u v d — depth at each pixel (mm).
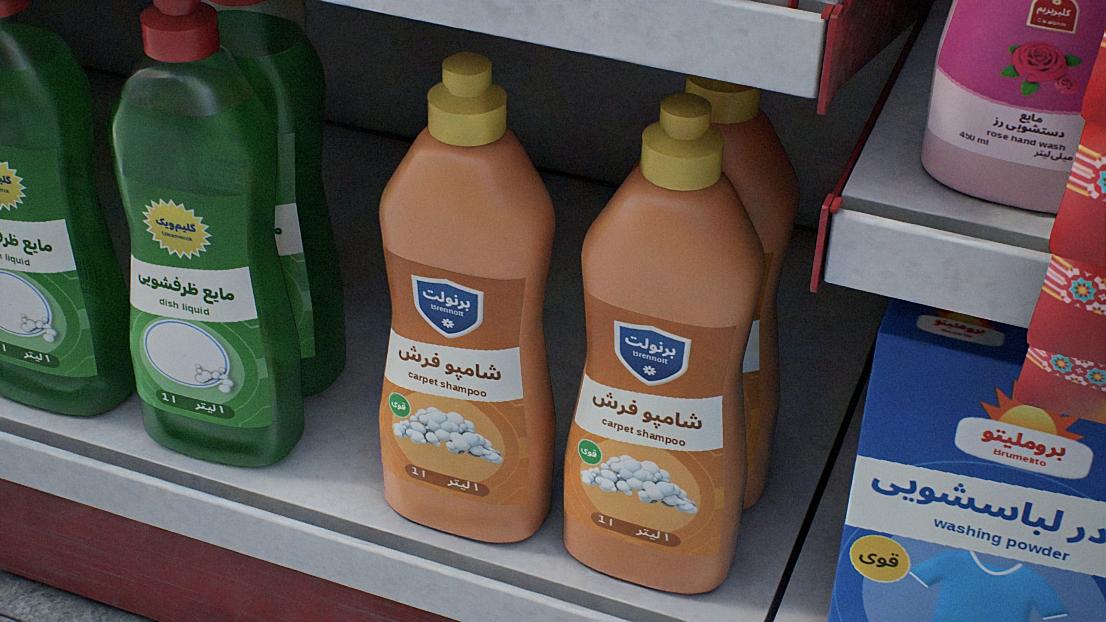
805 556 857
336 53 1191
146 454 910
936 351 692
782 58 615
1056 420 689
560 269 1073
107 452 916
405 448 838
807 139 1087
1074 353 566
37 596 1011
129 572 972
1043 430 694
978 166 643
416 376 812
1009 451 706
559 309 1036
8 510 983
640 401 773
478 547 856
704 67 630
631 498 801
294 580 918
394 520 871
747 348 821
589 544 832
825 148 1085
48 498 962
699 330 737
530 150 1174
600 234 736
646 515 804
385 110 1203
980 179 645
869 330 1026
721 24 617
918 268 642
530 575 842
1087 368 602
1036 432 696
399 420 831
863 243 645
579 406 797
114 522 951
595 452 799
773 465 917
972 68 624
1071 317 556
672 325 740
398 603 896
